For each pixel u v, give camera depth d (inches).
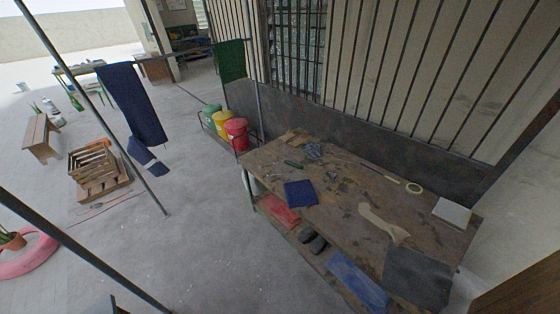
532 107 41.62
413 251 43.87
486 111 47.22
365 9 56.98
